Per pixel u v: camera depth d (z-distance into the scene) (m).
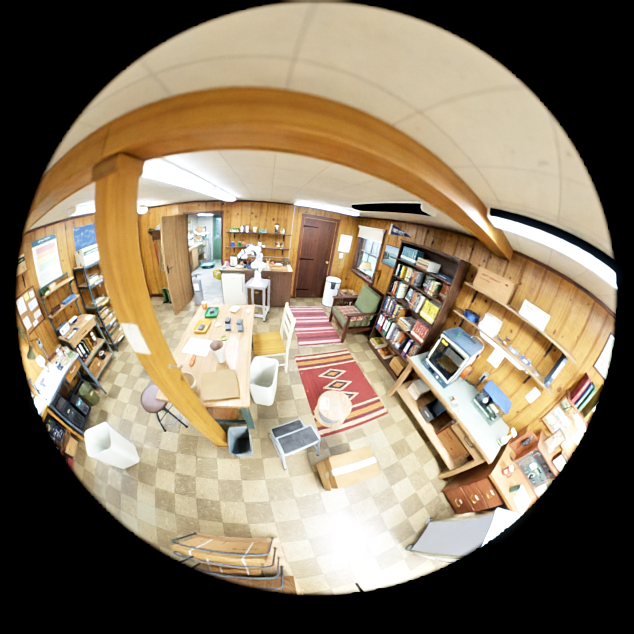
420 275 1.898
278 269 3.226
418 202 0.973
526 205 0.229
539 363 0.497
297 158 0.677
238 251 3.296
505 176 0.201
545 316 0.454
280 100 0.193
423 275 1.917
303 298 4.280
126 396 0.940
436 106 0.130
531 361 0.589
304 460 1.099
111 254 0.238
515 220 0.331
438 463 0.920
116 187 0.165
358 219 3.661
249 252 2.581
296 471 0.981
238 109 0.182
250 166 0.810
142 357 0.419
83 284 0.808
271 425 1.403
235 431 1.104
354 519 0.521
